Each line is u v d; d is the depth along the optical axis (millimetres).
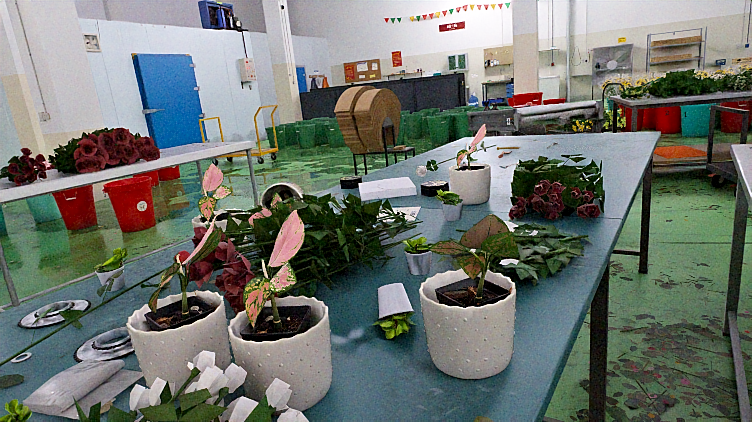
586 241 1096
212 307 700
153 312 707
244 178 7317
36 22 5926
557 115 4591
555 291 870
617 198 1407
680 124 7246
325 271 956
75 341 873
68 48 6283
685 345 2001
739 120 6710
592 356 1346
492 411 580
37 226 5526
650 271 2725
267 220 1012
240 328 656
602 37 14556
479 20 15788
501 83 16063
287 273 603
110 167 2925
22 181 2529
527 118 4504
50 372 776
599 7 14372
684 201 3931
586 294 847
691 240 3108
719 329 2089
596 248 1049
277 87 13433
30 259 4244
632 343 2059
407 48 16975
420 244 981
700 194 4075
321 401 632
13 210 6687
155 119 9869
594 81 15055
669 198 4054
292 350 581
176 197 6382
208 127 11392
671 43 13384
